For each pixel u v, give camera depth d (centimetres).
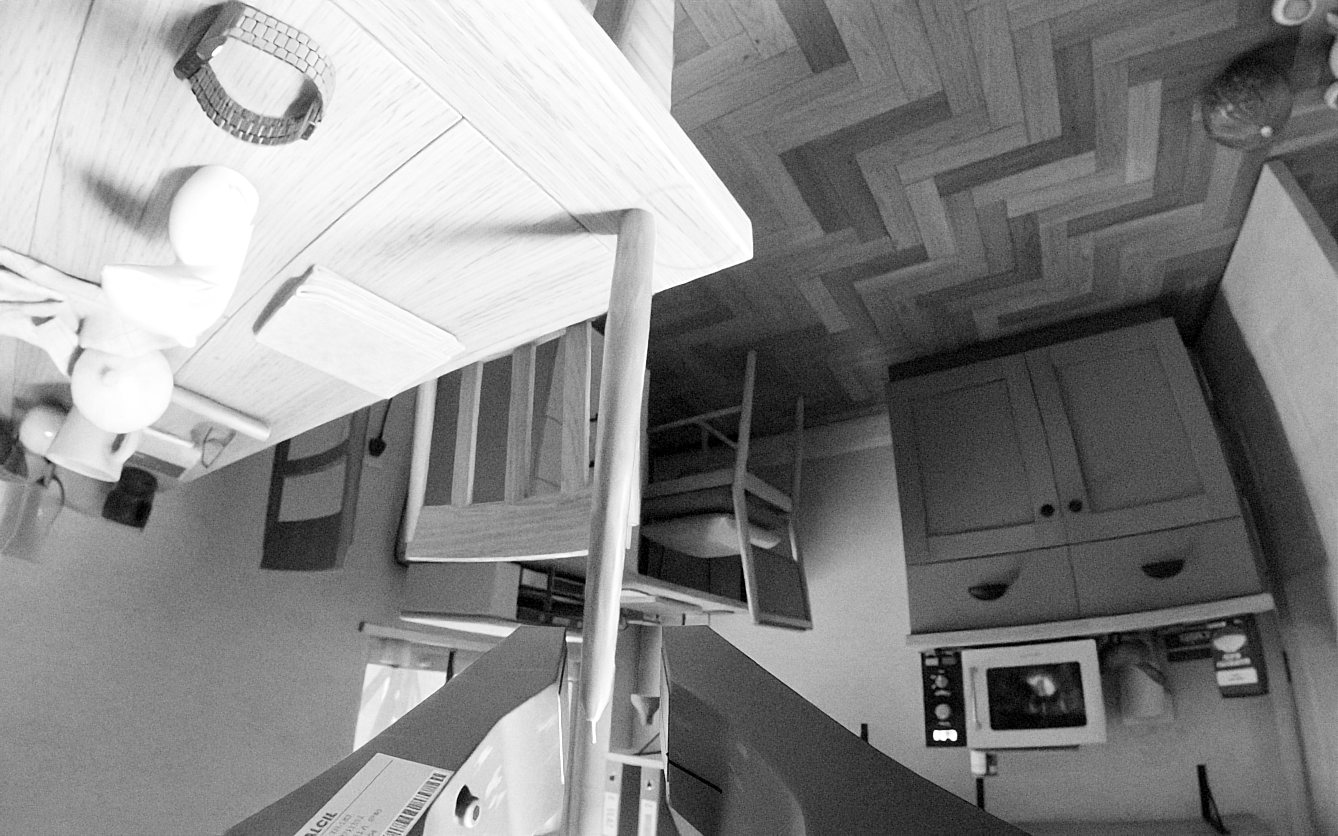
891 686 175.7
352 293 36.5
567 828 195.5
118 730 86.9
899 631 182.2
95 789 79.6
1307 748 100.2
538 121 24.7
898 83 95.5
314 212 30.1
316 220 30.7
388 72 22.3
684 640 10.0
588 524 59.4
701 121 107.3
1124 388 135.7
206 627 108.0
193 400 53.0
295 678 121.9
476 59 21.8
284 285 36.6
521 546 64.9
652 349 185.4
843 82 96.8
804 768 6.4
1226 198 105.5
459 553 69.8
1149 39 78.4
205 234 25.6
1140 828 112.5
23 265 32.5
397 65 22.0
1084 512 130.0
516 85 23.0
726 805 7.5
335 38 20.6
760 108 103.6
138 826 83.6
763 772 6.6
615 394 24.6
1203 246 120.2
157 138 24.5
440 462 157.6
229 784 101.5
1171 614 107.6
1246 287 116.1
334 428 147.6
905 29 85.9
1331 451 90.2
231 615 113.5
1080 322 153.9
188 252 25.4
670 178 27.6
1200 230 115.7
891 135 106.2
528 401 72.3
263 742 110.9
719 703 7.9
